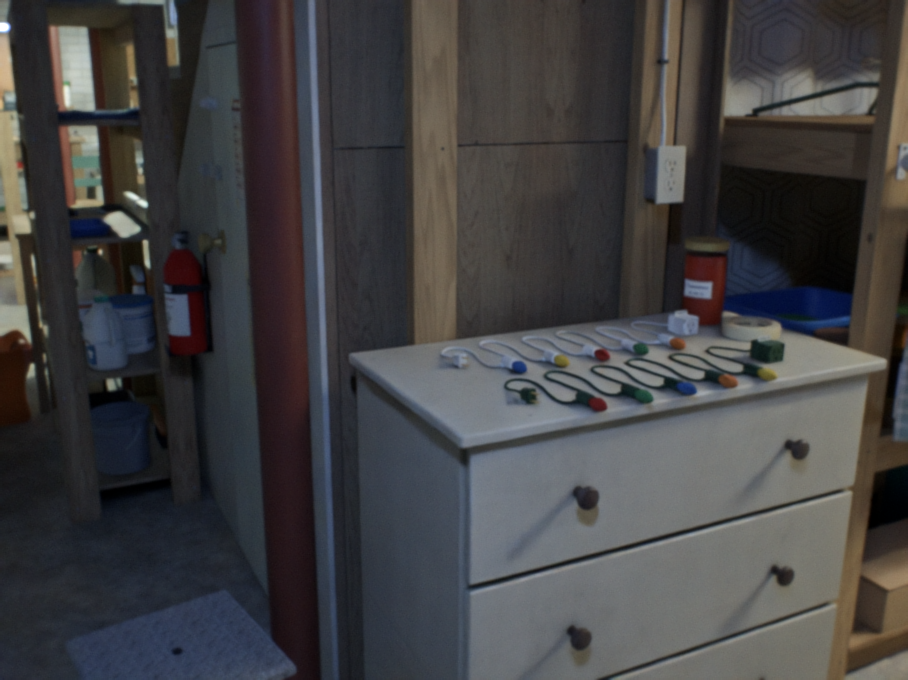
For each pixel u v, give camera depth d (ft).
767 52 7.954
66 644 4.479
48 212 8.380
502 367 5.141
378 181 5.495
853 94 8.436
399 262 5.688
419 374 5.011
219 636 4.537
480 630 4.509
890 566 6.996
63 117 8.546
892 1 5.360
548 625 4.702
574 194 6.139
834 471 5.422
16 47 7.939
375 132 5.411
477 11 5.509
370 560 5.645
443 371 5.065
